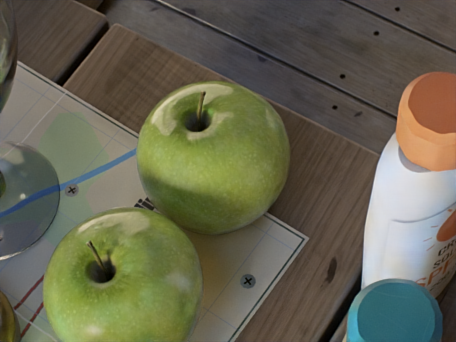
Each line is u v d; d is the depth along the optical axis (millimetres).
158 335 482
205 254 556
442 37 1547
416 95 417
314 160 580
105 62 619
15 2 645
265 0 1598
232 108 523
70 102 607
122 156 588
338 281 545
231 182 510
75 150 591
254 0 1599
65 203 576
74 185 581
